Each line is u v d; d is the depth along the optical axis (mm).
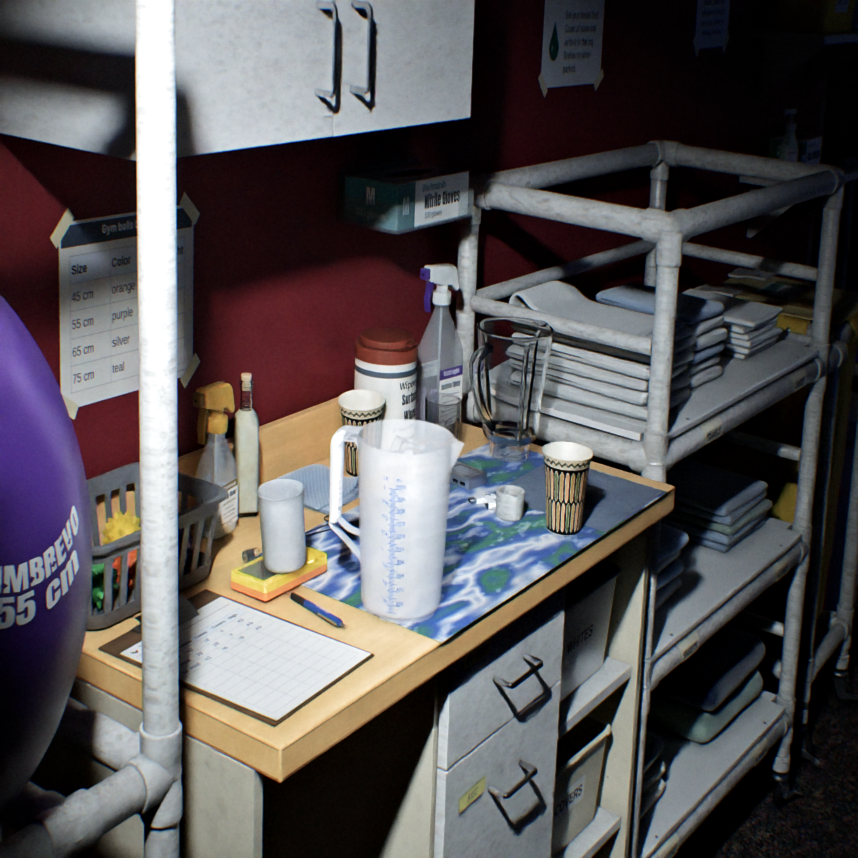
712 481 3469
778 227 4569
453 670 2107
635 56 3551
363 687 1883
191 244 2322
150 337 1499
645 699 2816
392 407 2620
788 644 3559
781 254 4628
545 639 2346
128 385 2250
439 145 2884
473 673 2159
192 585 2138
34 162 2032
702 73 3903
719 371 3106
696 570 3239
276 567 2108
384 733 2183
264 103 1951
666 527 3111
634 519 2513
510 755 2302
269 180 2463
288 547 2100
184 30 1804
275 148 2463
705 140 3986
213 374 2416
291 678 1884
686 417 2842
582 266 3315
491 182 2858
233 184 2388
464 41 2338
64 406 1438
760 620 3608
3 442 1284
